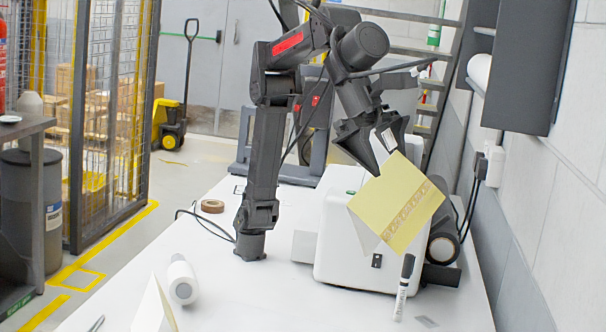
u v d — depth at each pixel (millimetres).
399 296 1102
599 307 674
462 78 1628
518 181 1238
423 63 863
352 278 1203
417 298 1222
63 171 4620
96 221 3668
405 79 890
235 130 6332
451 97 3087
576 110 896
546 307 888
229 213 1571
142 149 4027
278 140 1222
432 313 1164
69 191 3235
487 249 1461
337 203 1173
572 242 820
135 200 4035
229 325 1029
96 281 2988
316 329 1053
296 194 1796
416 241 1164
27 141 2889
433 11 5525
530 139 1185
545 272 929
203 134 6410
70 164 3107
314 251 1299
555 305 846
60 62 6226
